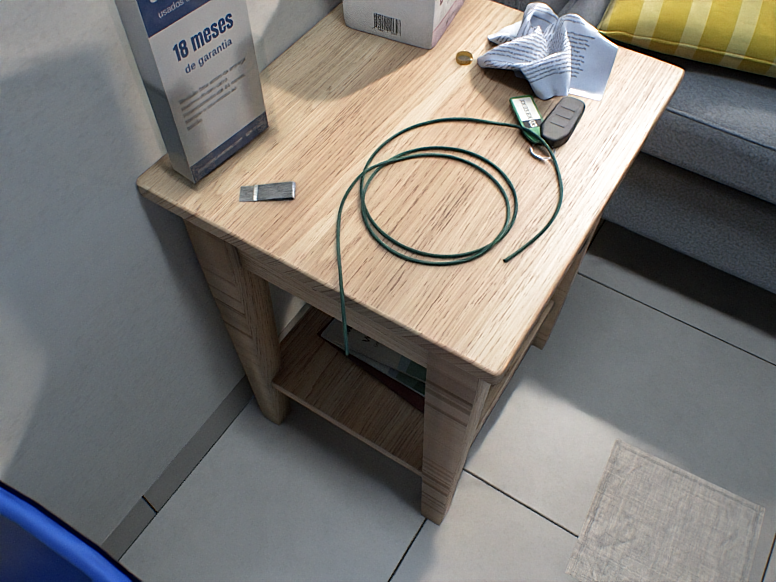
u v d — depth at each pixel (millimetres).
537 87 731
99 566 239
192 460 1068
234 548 1017
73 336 705
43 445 742
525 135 702
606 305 1267
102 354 759
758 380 1181
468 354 564
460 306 591
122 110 626
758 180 948
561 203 656
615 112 734
